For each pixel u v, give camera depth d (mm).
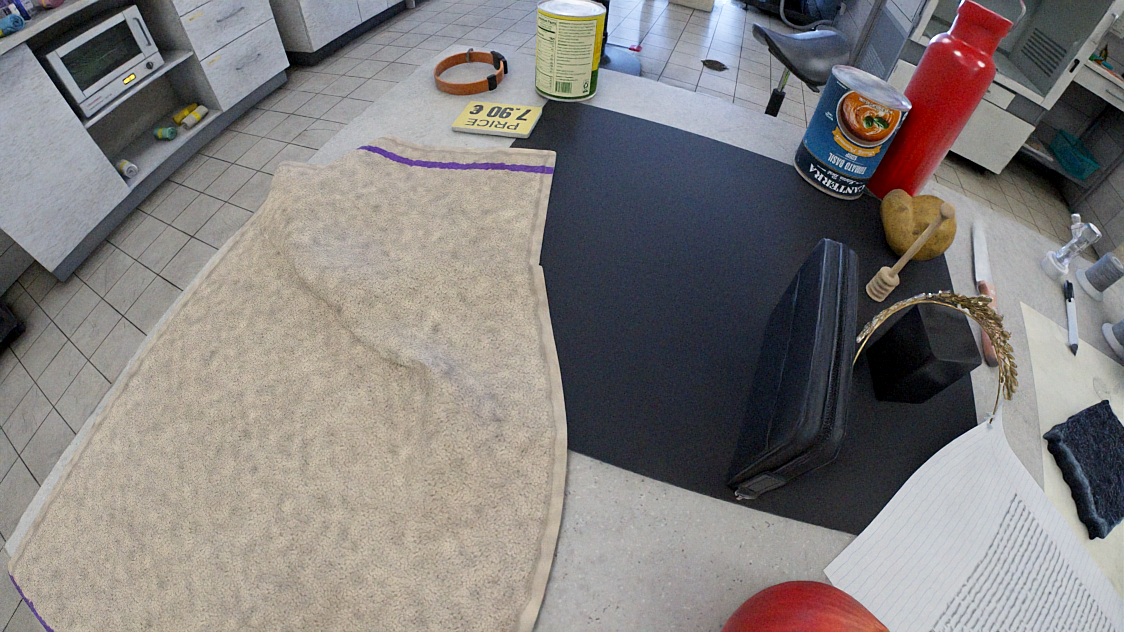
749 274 339
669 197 386
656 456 253
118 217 1388
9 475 756
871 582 206
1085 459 230
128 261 1281
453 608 195
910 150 360
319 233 314
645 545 224
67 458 206
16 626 543
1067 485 232
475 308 300
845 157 372
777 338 247
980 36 262
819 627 141
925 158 355
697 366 289
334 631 179
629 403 272
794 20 3137
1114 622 163
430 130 436
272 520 210
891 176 390
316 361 273
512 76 511
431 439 235
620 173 401
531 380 274
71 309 1130
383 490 229
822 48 1308
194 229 1391
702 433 262
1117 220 1584
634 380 281
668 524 232
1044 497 228
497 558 213
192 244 1346
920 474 241
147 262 1284
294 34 2001
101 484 199
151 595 168
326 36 2104
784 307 258
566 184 388
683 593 208
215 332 278
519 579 207
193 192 1517
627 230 359
